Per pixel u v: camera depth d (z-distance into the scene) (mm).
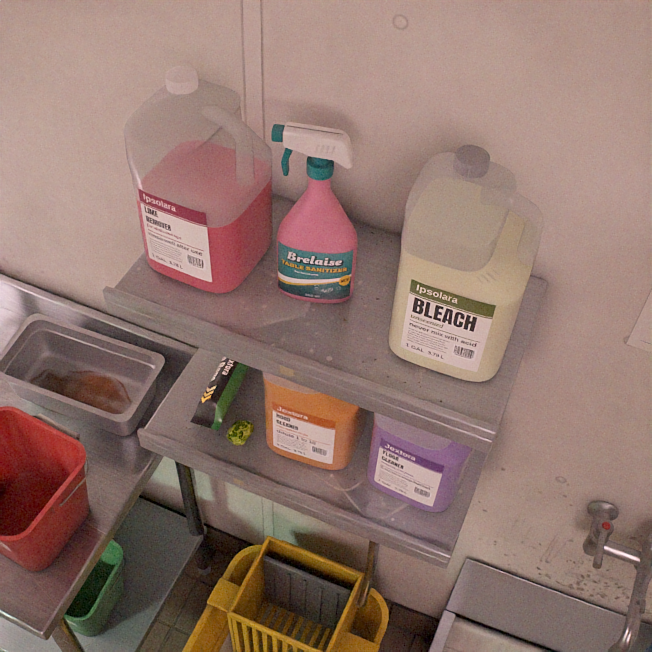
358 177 1199
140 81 1239
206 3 1089
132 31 1175
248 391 1471
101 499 1551
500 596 1901
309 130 959
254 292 1153
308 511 1332
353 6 1005
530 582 1800
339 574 1868
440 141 1096
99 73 1261
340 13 1019
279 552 1916
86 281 1693
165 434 1406
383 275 1181
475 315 961
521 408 1411
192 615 2296
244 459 1379
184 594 2337
